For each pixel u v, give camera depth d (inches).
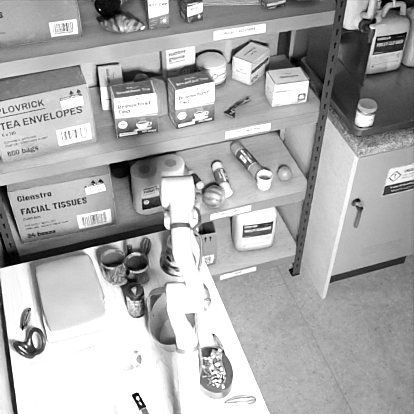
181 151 107.97
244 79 94.34
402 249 112.96
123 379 64.68
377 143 88.48
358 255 109.70
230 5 79.37
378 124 91.19
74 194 89.09
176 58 90.28
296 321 110.03
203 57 92.84
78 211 91.57
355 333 108.39
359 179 95.28
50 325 65.58
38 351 65.71
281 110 90.25
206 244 106.56
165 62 90.44
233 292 114.28
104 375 64.88
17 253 90.69
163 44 74.58
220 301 71.68
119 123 83.85
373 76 99.84
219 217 99.24
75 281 68.65
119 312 70.47
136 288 65.96
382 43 96.05
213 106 86.70
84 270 69.52
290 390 100.77
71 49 71.76
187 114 85.89
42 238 93.43
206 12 78.03
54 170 82.51
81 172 88.39
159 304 68.13
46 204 88.91
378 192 99.02
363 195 98.33
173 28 75.21
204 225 114.84
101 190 89.99
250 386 64.29
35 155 82.80
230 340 68.10
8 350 72.47
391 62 99.35
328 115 94.36
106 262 73.56
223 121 88.29
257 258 112.19
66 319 65.98
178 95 83.15
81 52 71.91
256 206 100.23
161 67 96.13
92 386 63.95
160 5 73.01
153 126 85.70
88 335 68.32
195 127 87.28
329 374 102.83
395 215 104.87
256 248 113.06
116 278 69.70
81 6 78.85
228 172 104.39
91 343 67.63
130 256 72.29
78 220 92.84
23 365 65.64
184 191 51.87
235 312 111.24
